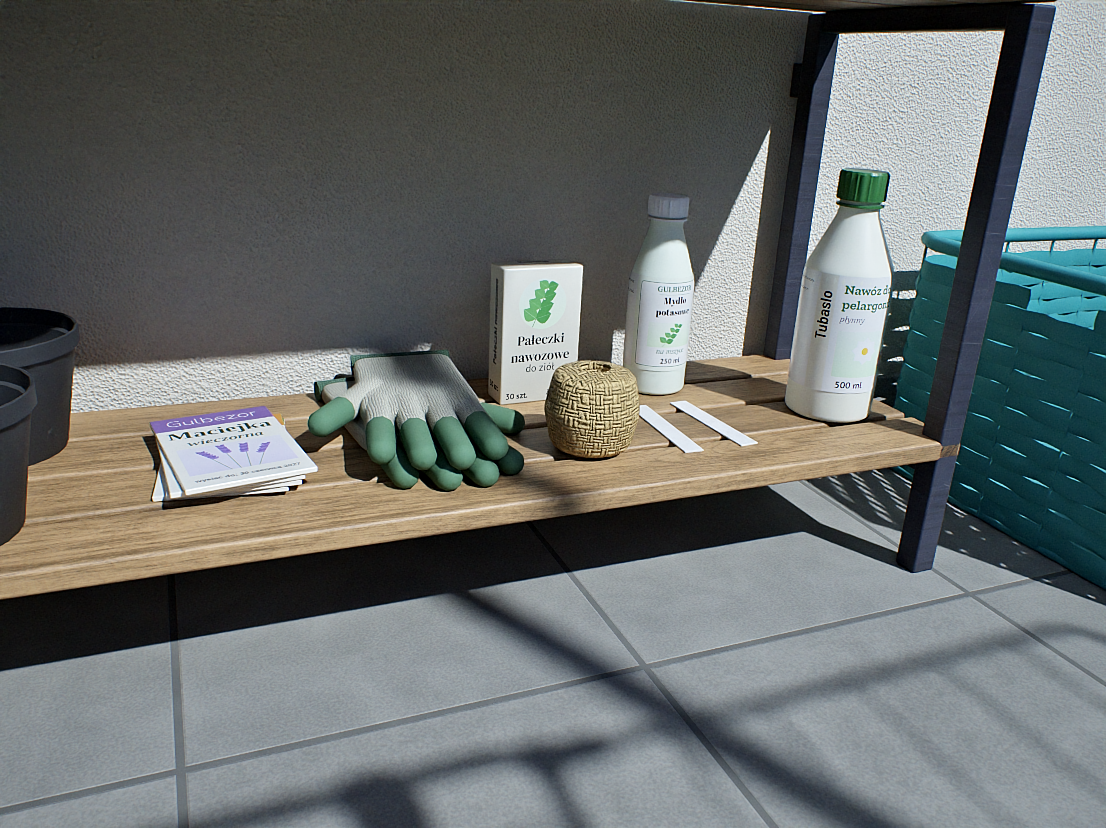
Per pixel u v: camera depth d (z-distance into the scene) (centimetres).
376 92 72.3
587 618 68.9
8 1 61.3
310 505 57.9
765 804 52.2
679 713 59.2
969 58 93.2
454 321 81.5
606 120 80.5
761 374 88.2
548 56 76.6
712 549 79.9
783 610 71.3
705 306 91.2
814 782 54.0
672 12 79.4
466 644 65.1
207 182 69.9
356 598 70.0
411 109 73.8
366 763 53.7
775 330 91.9
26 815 48.9
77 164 66.2
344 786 51.9
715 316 92.1
